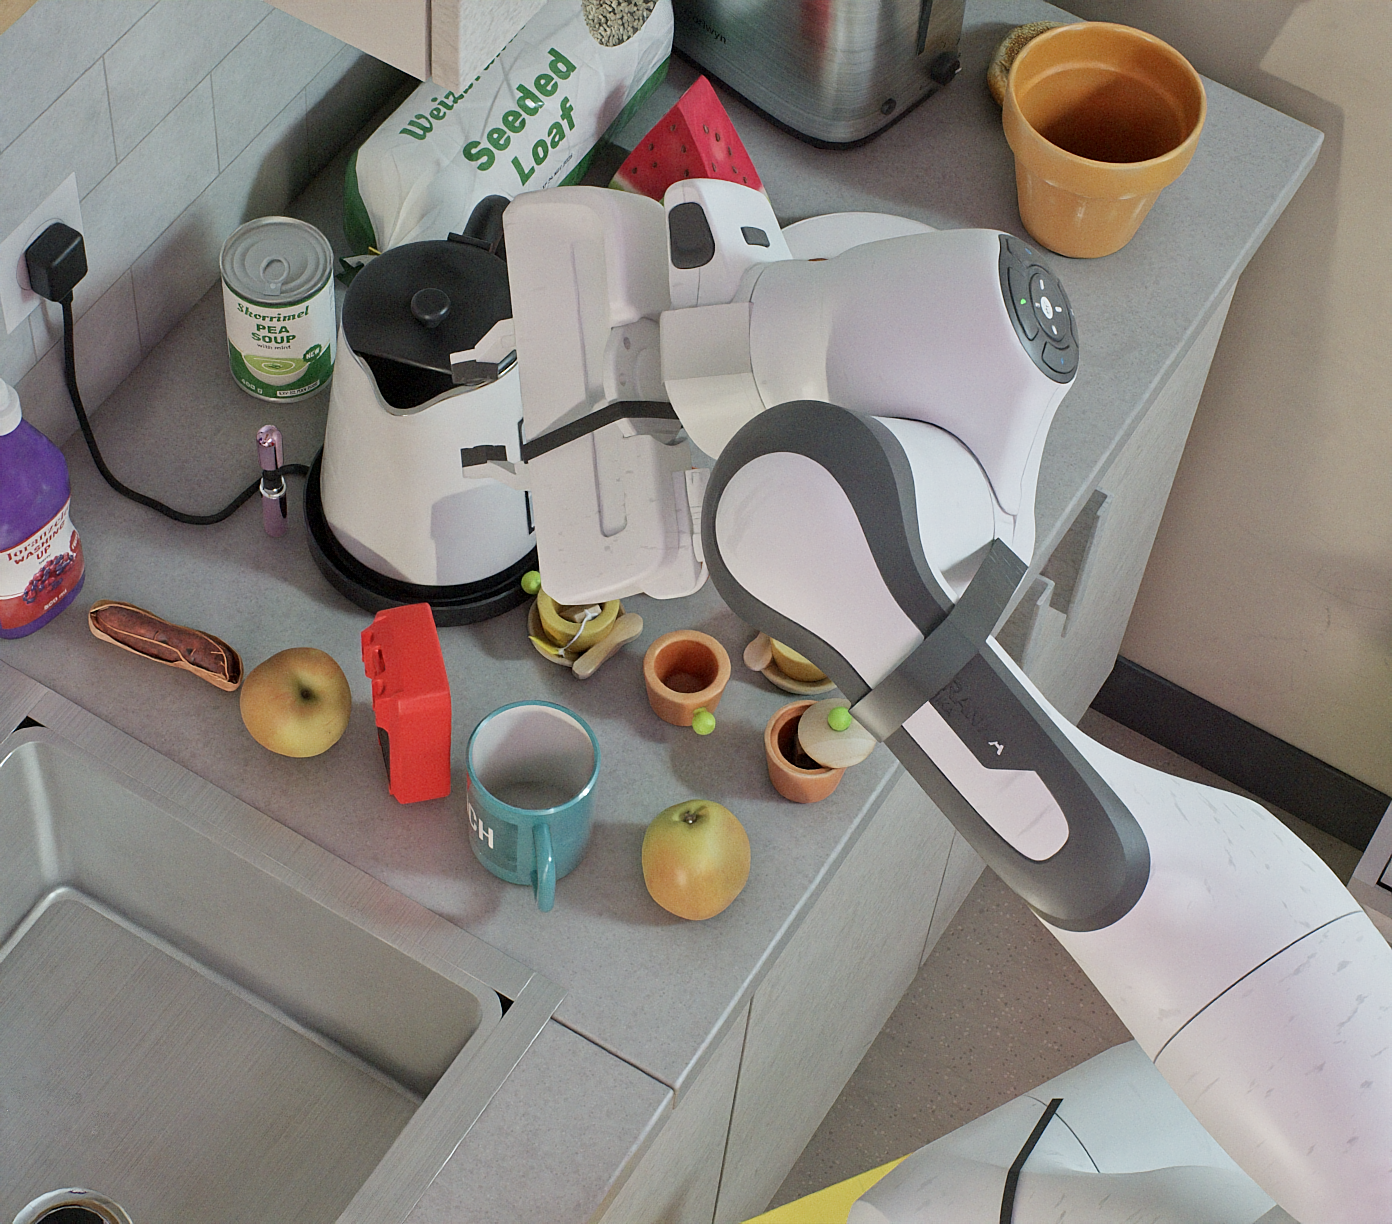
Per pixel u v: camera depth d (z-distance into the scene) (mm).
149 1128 1998
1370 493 2662
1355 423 2609
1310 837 3040
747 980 1898
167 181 2042
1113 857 1250
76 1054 2024
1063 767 1253
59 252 1914
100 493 2069
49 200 1914
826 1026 2457
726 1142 2306
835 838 1959
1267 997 1251
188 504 2069
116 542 2048
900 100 2282
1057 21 2386
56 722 1965
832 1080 2631
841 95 2235
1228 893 1262
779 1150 2553
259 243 2064
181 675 1993
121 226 2015
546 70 2151
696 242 1419
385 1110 2018
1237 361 2632
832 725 1929
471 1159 1818
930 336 1346
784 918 1924
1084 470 2139
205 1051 2032
